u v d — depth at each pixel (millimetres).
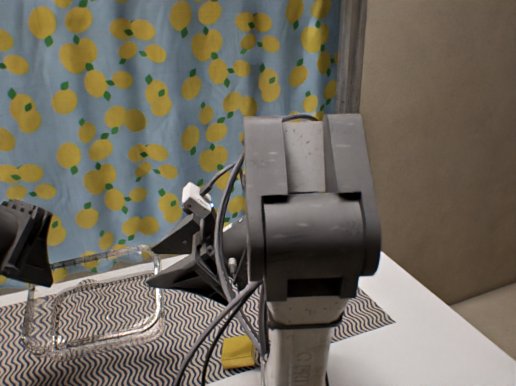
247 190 328
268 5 944
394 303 910
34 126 858
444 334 831
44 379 753
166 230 1049
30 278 669
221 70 957
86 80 863
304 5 971
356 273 331
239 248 615
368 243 319
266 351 499
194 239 618
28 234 630
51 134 879
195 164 1017
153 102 929
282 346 392
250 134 348
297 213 323
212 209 610
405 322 861
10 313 899
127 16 853
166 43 885
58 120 874
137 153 958
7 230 615
